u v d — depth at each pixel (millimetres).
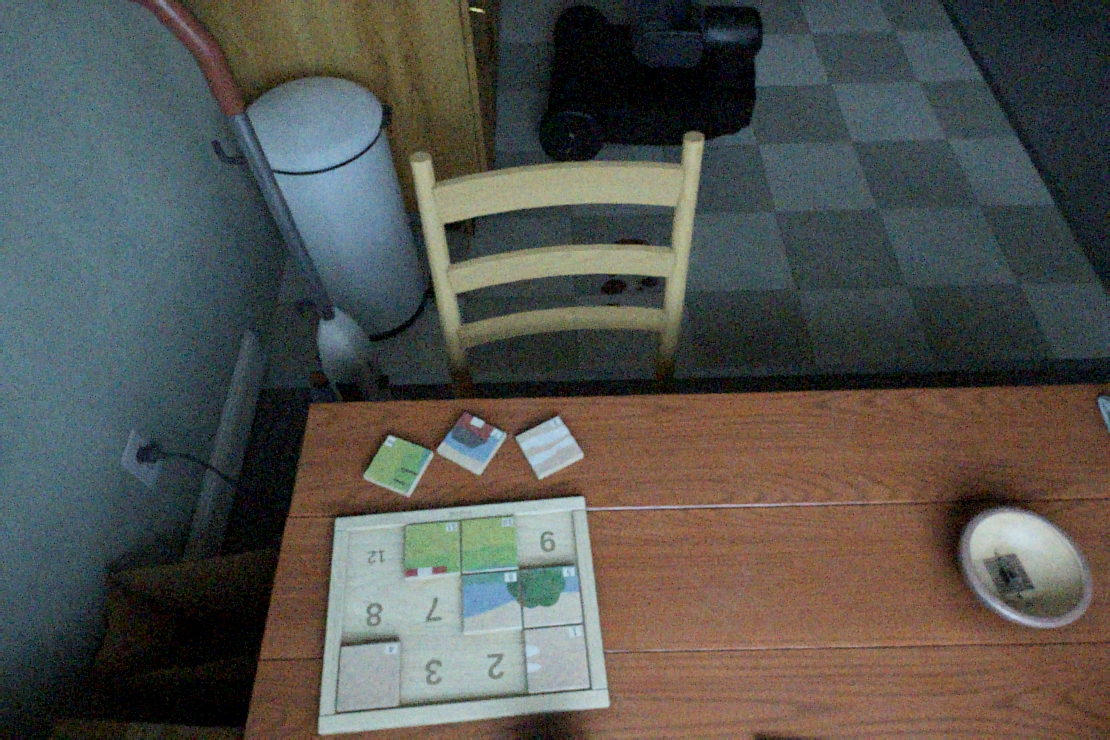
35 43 1081
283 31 1577
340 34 1584
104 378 1227
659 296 1980
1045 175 2207
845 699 727
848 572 798
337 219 1551
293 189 1476
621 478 867
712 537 824
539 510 832
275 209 1026
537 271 1101
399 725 712
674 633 766
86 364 1180
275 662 758
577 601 771
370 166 1509
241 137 922
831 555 809
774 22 2697
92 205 1206
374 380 1389
